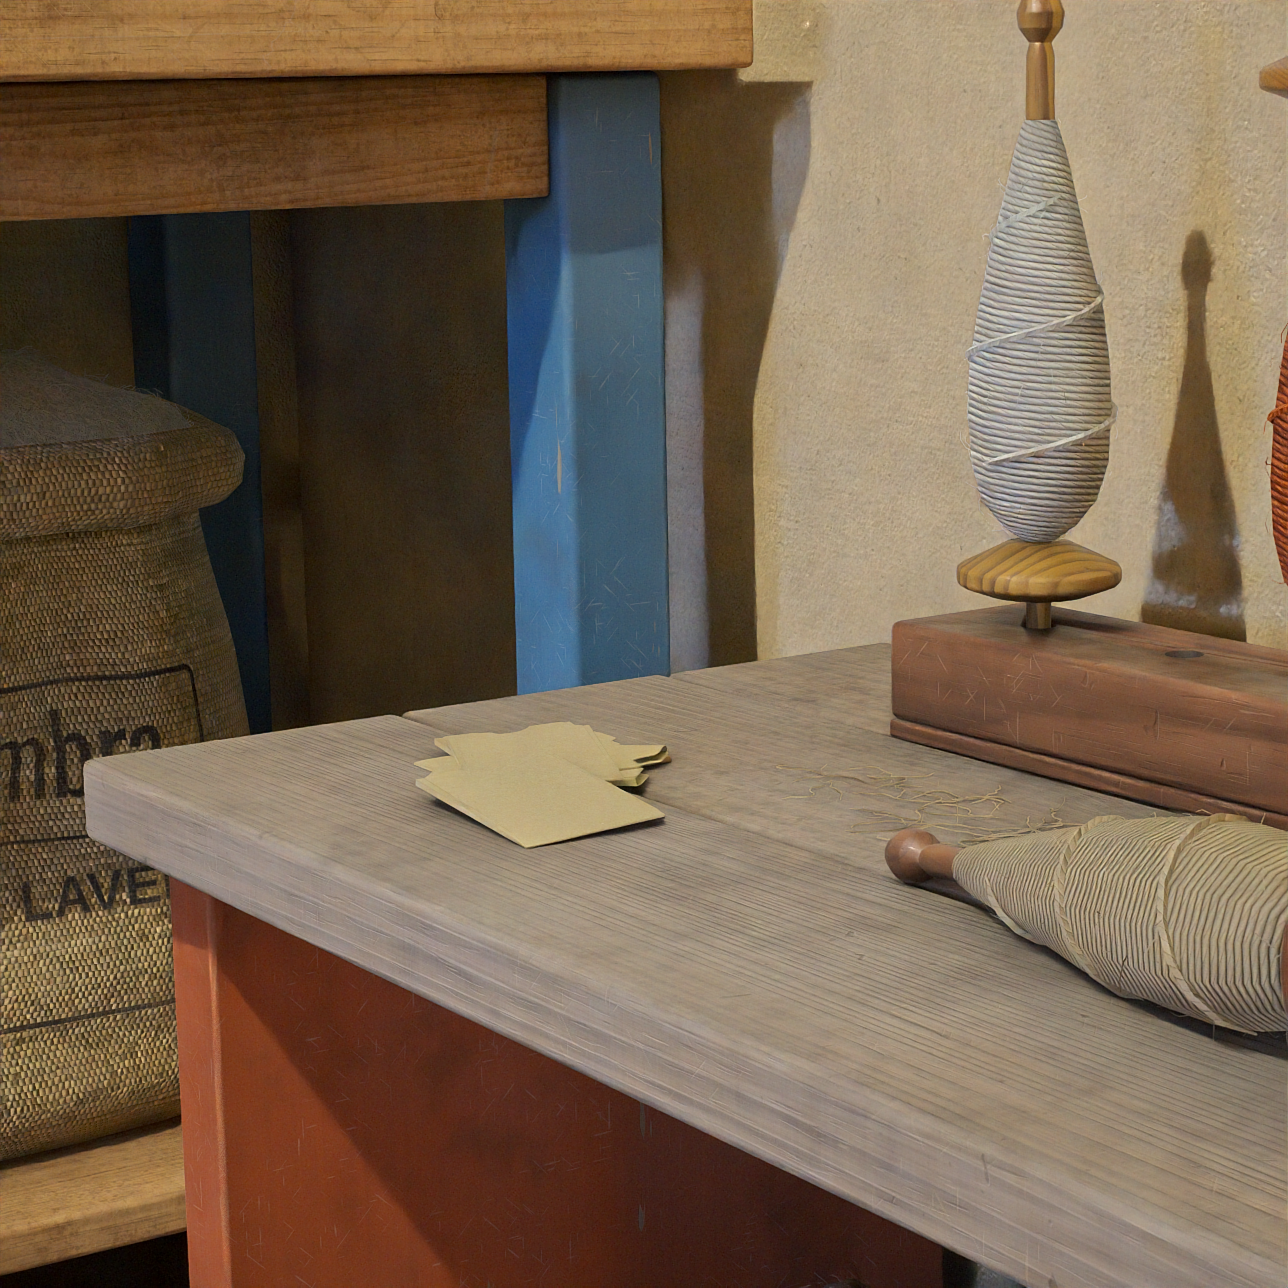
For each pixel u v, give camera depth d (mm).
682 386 1660
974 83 1427
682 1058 916
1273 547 1301
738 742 1287
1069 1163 784
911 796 1185
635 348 1518
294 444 2050
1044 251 1217
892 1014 911
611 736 1289
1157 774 1159
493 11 1402
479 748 1241
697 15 1464
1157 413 1351
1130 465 1369
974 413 1240
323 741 1306
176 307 1877
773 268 1577
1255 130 1281
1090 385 1225
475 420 1851
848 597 1557
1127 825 922
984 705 1238
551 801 1158
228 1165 1284
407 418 1921
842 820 1149
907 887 1053
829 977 950
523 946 993
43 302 1937
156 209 1377
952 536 1481
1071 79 1371
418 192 1449
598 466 1516
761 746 1279
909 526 1508
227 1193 1285
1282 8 1260
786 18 1542
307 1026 1295
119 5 1301
